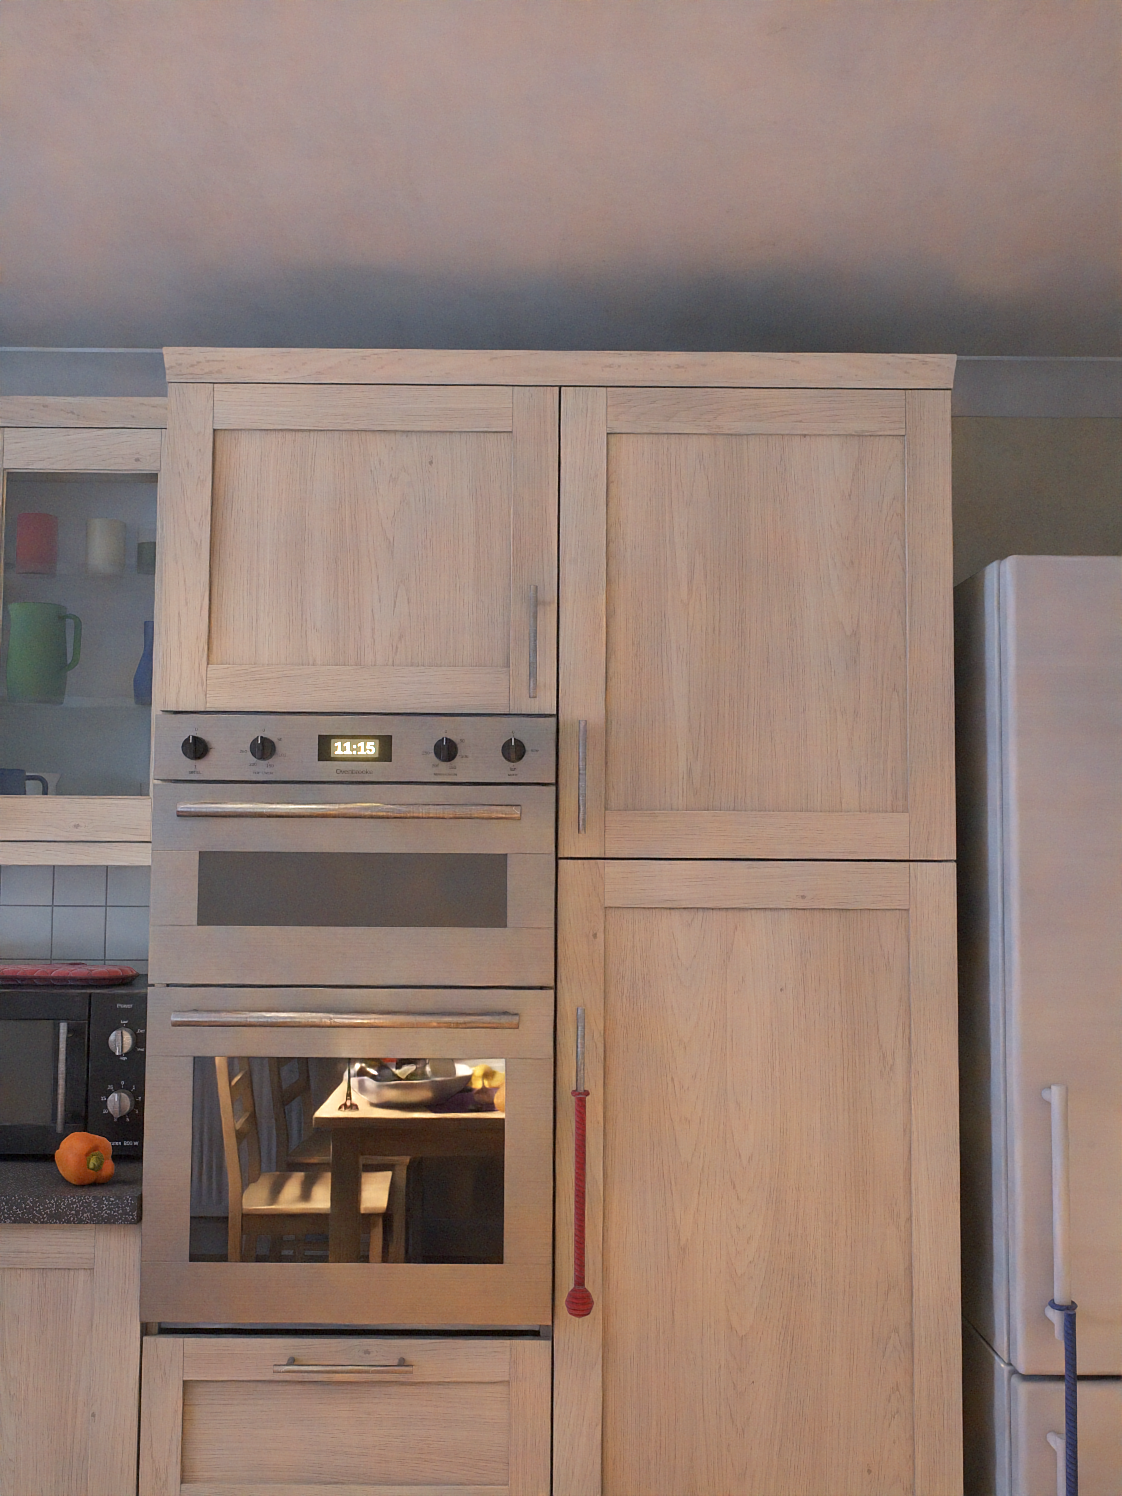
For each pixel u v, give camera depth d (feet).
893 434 7.365
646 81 5.835
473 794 7.143
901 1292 7.099
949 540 7.327
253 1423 7.042
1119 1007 6.846
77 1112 7.675
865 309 8.277
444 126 6.212
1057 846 6.897
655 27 5.451
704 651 7.309
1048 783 6.917
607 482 7.366
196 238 7.378
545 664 7.275
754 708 7.291
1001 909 7.087
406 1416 7.048
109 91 5.944
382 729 7.163
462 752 7.157
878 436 7.389
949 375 7.356
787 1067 7.170
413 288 8.016
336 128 6.236
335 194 6.868
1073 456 9.297
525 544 7.316
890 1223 7.121
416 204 6.968
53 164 6.586
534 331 8.670
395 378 7.363
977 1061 7.422
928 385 7.377
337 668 7.269
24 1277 7.084
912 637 7.293
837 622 7.323
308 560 7.332
